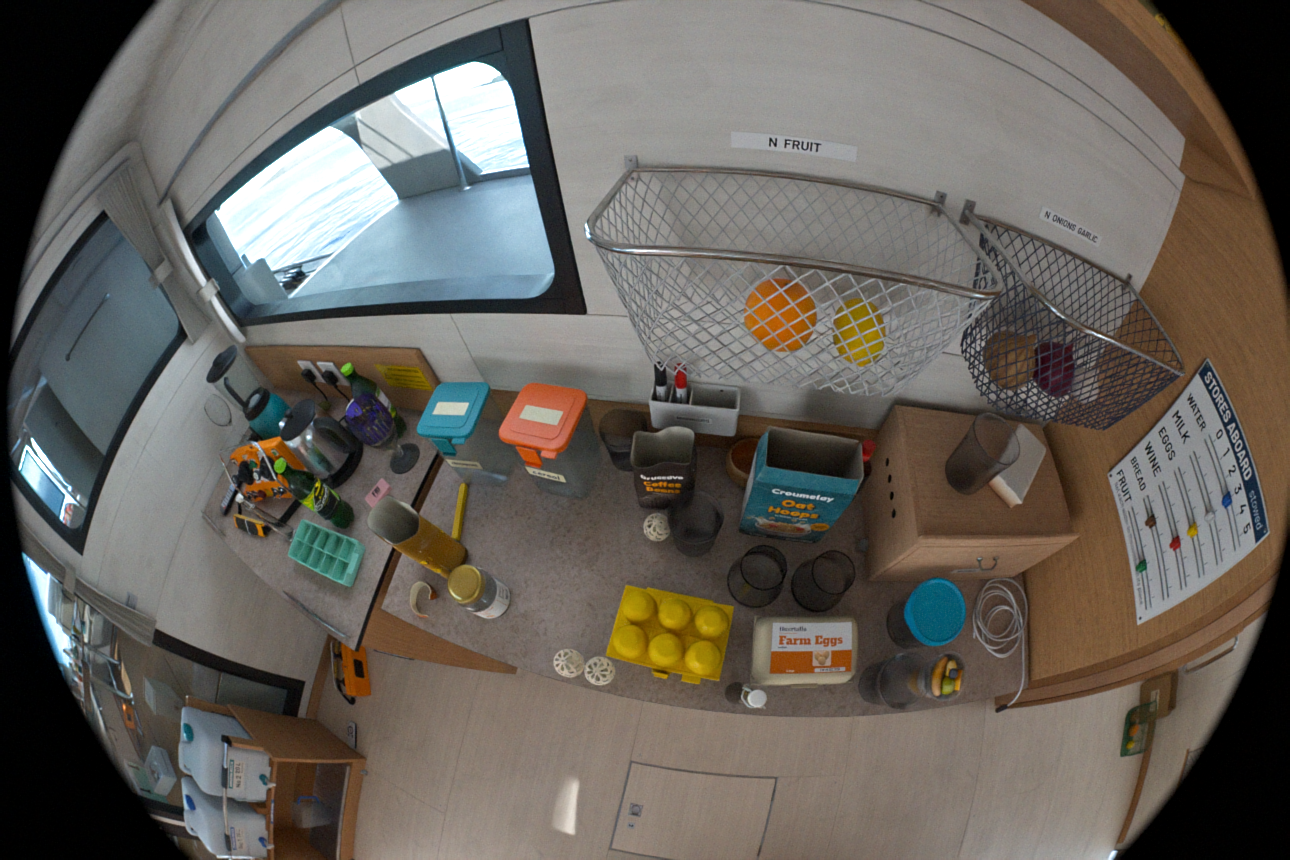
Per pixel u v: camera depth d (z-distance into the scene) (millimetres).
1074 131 172
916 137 273
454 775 933
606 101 319
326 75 264
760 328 366
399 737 1004
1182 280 147
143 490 441
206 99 206
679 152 355
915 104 247
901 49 207
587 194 411
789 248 418
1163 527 182
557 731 1083
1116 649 202
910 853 561
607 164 378
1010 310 381
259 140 321
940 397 538
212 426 745
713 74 281
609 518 668
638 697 480
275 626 923
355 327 680
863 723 996
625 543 638
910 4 165
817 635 456
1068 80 131
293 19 170
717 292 490
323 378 781
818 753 956
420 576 606
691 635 499
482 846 735
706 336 553
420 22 234
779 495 500
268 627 887
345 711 1032
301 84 263
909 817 684
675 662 466
